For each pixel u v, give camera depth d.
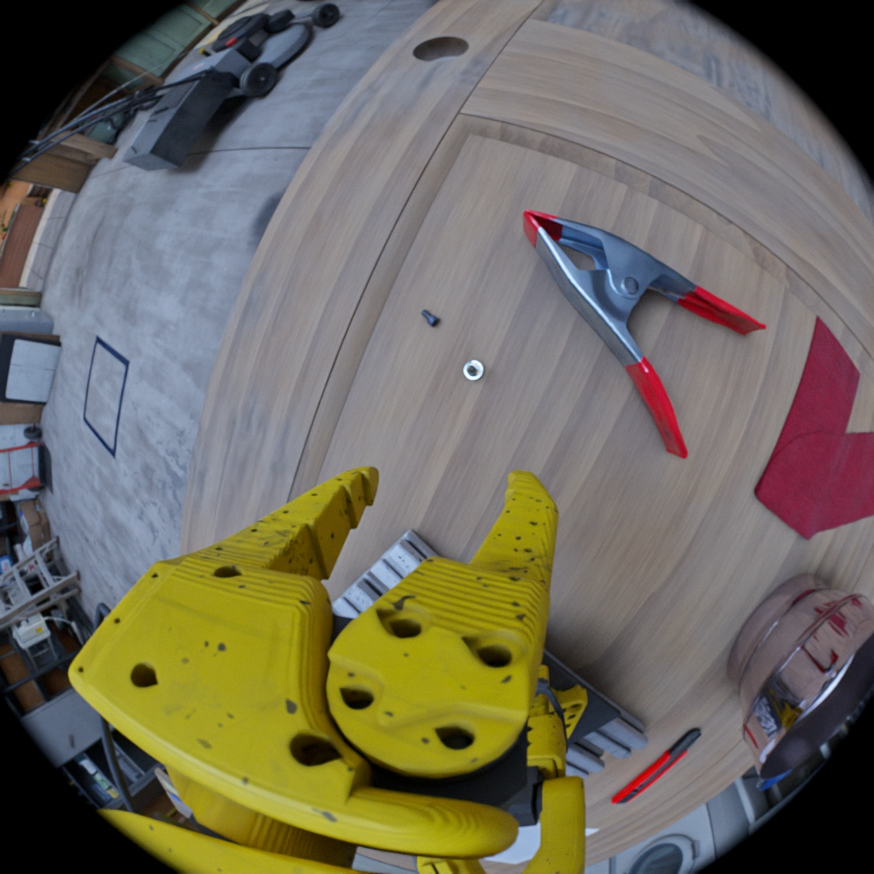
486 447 0.246
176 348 1.187
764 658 0.160
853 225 0.126
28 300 1.498
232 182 1.074
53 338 1.439
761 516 0.204
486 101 0.206
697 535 0.218
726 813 0.566
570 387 0.230
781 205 0.159
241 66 0.801
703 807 0.688
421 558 0.239
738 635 0.211
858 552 0.169
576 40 0.174
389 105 0.222
